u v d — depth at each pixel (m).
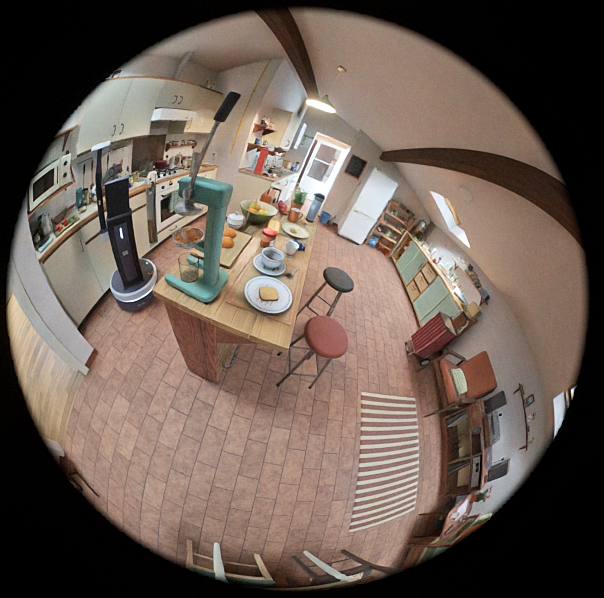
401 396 1.668
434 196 2.370
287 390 1.373
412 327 2.672
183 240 0.493
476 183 0.892
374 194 3.152
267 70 0.995
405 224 3.727
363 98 1.294
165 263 1.732
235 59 0.675
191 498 0.511
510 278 1.087
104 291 1.060
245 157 2.137
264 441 1.029
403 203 3.648
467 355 1.902
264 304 0.668
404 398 1.658
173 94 0.640
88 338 0.820
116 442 0.504
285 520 0.584
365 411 1.434
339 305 2.330
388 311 2.689
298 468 0.943
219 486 0.671
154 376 1.008
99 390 0.663
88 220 0.613
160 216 1.562
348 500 0.783
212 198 0.383
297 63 0.861
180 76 0.499
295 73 1.301
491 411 0.950
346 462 1.051
